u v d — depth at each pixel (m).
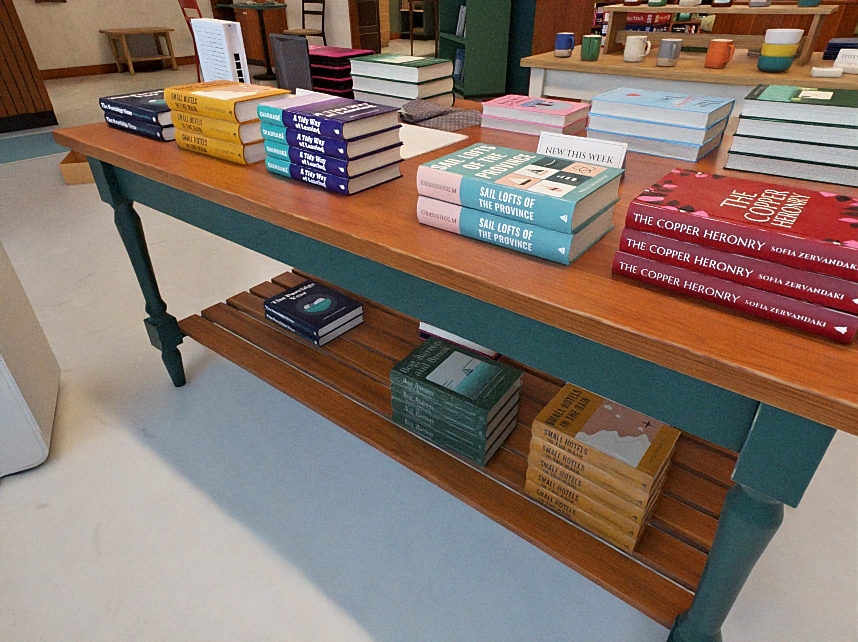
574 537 1.006
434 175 0.767
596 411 1.004
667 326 0.581
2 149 3.856
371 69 1.473
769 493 0.603
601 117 1.153
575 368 0.723
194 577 1.160
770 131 0.974
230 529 1.256
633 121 1.116
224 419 1.562
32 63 4.231
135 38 6.788
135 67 6.878
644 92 1.191
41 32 6.070
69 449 1.471
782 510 0.633
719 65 2.161
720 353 0.540
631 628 1.069
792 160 0.971
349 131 0.879
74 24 6.274
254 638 1.055
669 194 0.645
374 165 0.944
